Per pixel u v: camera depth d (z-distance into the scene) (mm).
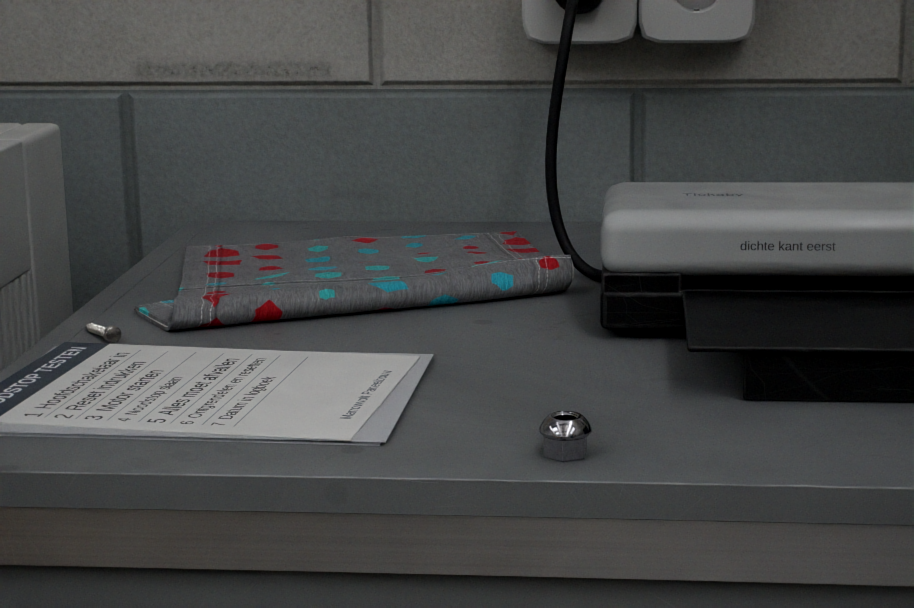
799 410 882
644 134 1355
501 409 891
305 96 1374
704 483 780
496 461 813
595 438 843
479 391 922
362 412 878
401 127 1372
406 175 1381
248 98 1379
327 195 1391
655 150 1357
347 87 1370
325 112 1375
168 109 1387
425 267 1167
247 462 817
